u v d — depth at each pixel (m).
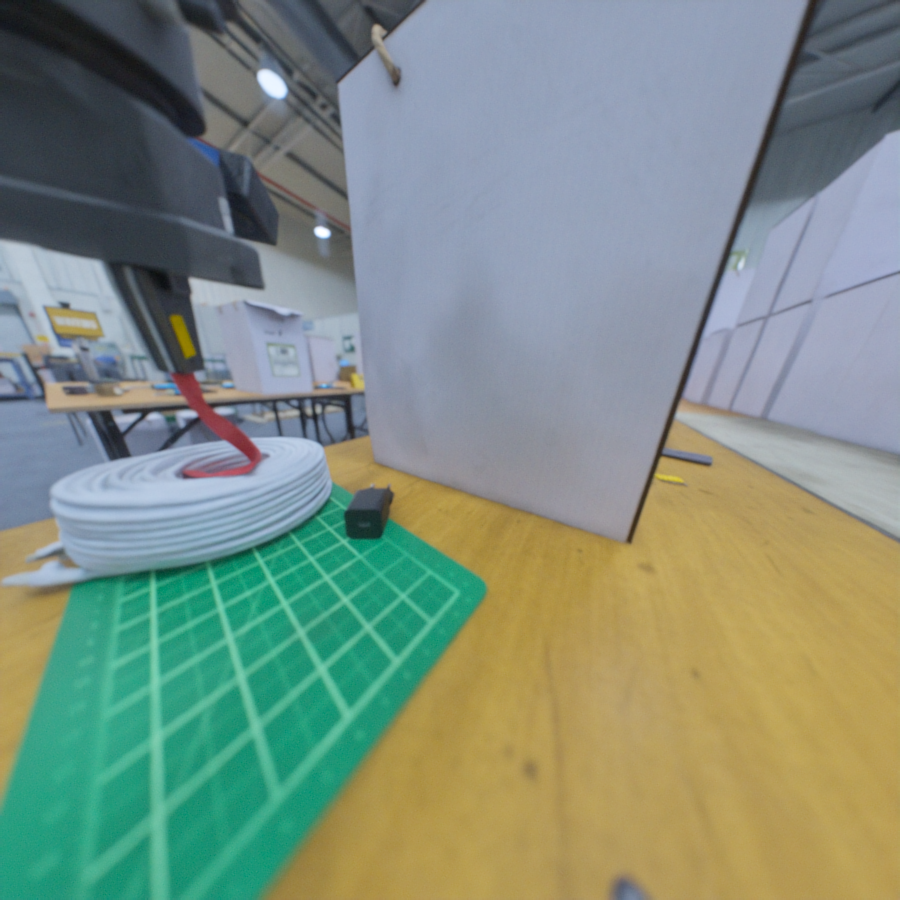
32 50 0.090
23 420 3.353
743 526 0.237
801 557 0.197
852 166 0.770
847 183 0.774
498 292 0.208
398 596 0.149
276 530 0.184
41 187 0.108
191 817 0.074
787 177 8.158
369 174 0.245
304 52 4.903
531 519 0.237
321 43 4.834
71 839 0.070
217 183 0.140
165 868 0.067
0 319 7.424
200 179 0.129
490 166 0.187
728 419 0.884
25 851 0.069
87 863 0.067
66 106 0.100
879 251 0.728
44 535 0.195
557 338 0.194
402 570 0.169
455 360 0.247
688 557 0.193
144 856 0.068
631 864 0.071
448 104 0.192
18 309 7.613
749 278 1.530
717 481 0.340
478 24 0.169
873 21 5.471
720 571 0.180
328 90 7.034
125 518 0.138
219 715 0.096
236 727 0.093
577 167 0.162
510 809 0.079
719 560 0.191
